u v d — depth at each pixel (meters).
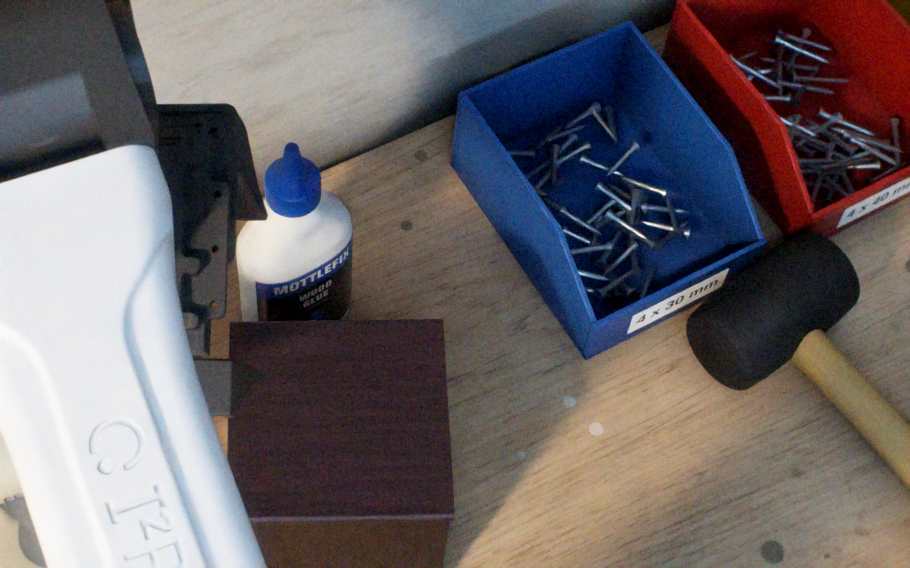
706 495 0.904
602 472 0.907
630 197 0.993
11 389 0.364
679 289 0.932
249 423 0.788
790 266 0.918
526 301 0.962
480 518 0.888
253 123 0.950
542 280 0.952
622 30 0.982
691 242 0.988
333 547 0.803
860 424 0.902
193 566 0.354
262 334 0.814
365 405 0.797
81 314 0.371
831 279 0.918
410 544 0.805
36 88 0.389
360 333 0.819
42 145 0.394
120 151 0.386
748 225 0.954
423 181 1.002
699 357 0.938
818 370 0.911
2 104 0.387
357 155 1.042
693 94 1.027
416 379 0.807
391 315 0.951
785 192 0.976
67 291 0.372
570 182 1.005
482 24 0.997
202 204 0.573
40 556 0.786
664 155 1.012
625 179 0.993
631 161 1.017
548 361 0.942
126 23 0.411
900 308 0.978
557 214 0.992
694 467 0.913
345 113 0.995
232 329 0.815
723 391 0.940
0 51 0.391
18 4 0.399
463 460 0.905
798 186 0.960
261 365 0.805
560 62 0.974
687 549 0.886
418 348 0.816
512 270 0.973
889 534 0.899
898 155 1.020
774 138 0.962
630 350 0.950
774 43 1.059
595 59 0.993
